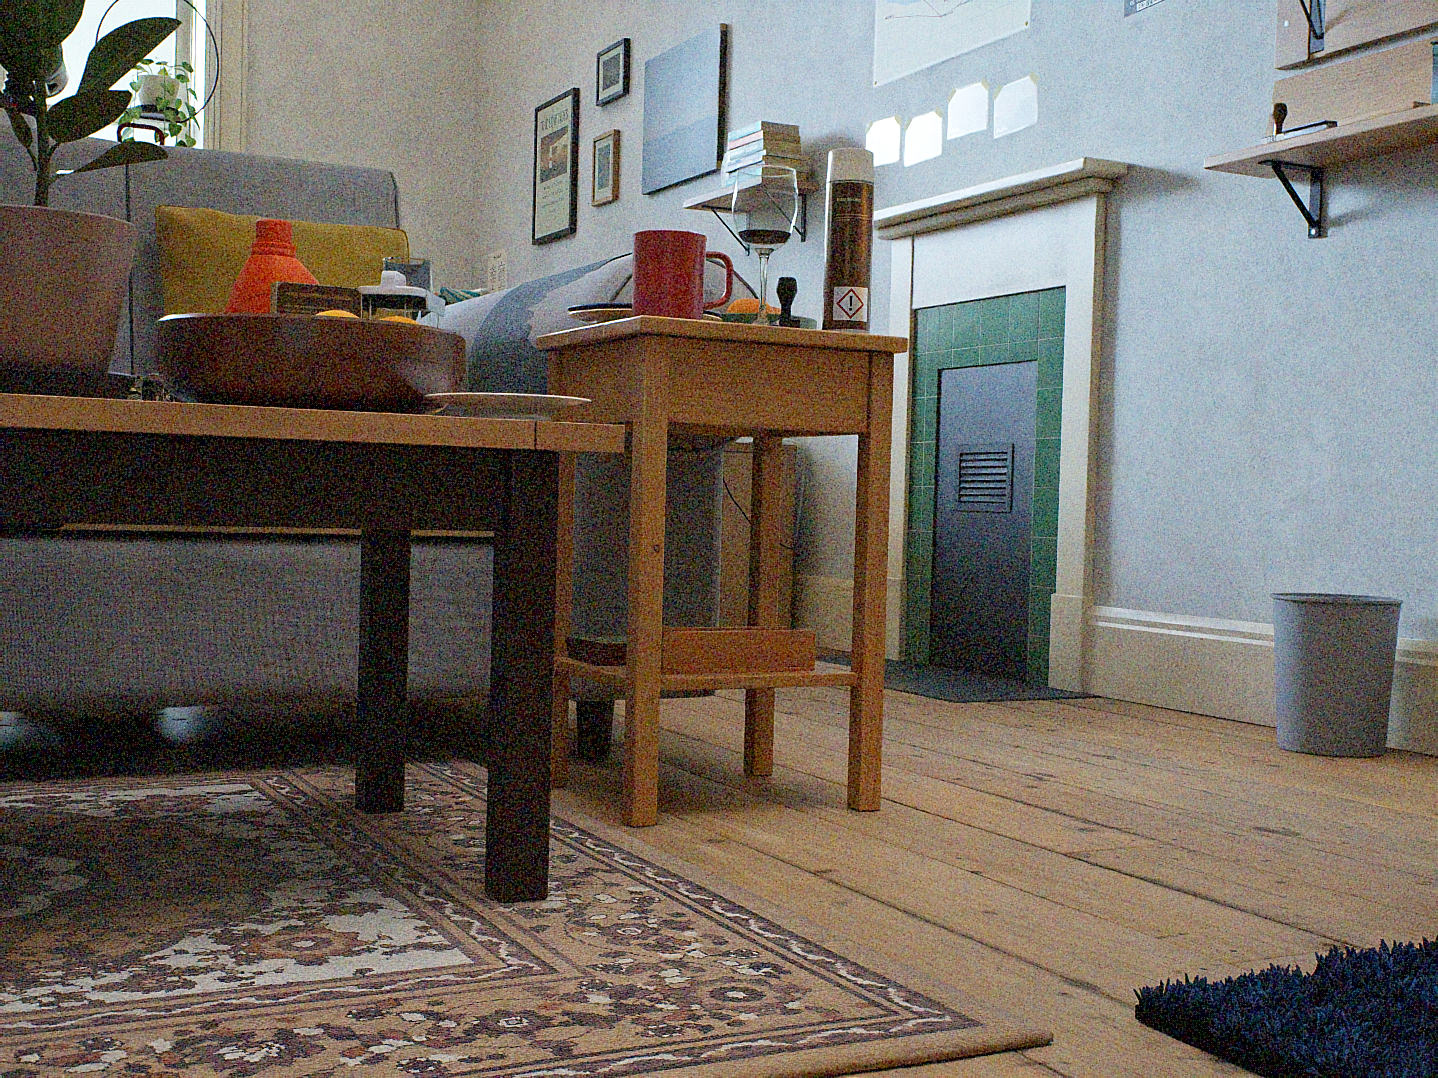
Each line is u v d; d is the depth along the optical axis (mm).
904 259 3839
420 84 6489
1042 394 3406
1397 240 2648
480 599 2160
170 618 1985
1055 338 3372
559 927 1360
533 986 1194
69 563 1931
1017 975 1287
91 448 1281
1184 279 3066
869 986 1218
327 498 1365
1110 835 1855
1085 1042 1130
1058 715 2927
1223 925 1464
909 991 1209
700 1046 1074
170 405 1269
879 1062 1060
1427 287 2596
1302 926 1471
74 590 1935
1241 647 2901
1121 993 1248
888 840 1788
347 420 1330
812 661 1959
